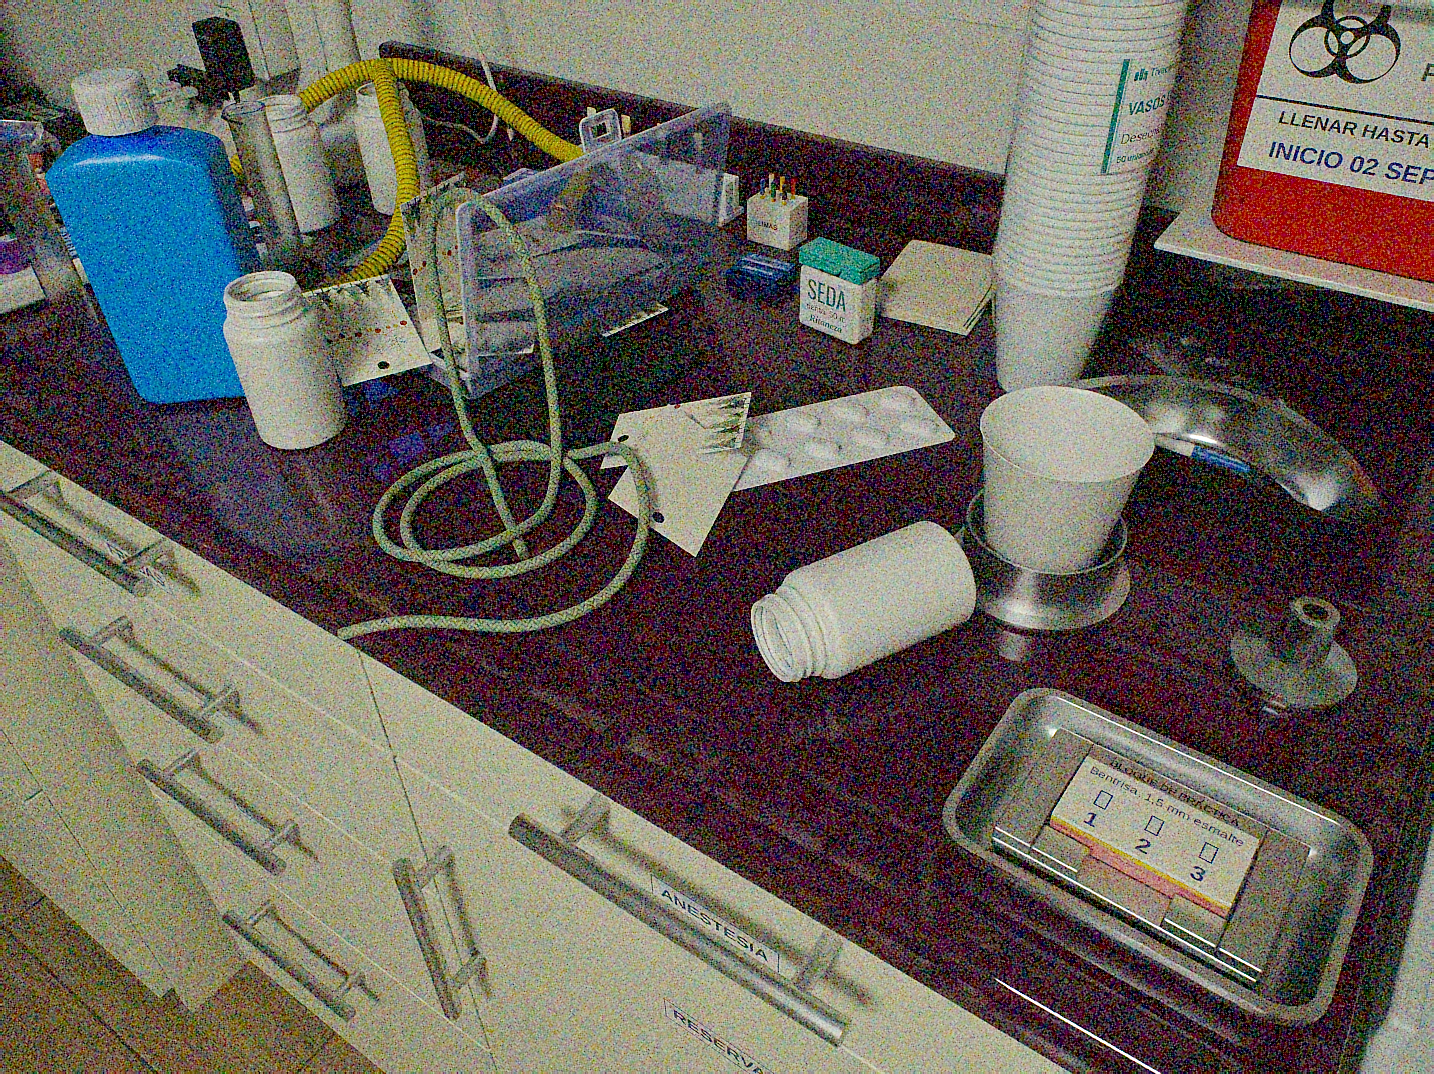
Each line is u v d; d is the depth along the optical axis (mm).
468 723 550
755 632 459
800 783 420
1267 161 518
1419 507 538
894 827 404
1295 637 437
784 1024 527
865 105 788
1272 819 392
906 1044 467
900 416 608
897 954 382
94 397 644
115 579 633
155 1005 1302
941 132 766
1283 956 361
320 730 687
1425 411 600
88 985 1323
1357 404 607
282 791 812
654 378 638
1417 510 536
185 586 686
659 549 527
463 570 511
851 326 659
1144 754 412
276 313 553
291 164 776
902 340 672
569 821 497
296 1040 1265
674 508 532
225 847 1025
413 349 627
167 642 774
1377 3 448
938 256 739
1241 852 367
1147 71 491
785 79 814
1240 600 491
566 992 687
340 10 847
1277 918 355
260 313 550
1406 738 430
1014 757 422
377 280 653
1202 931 352
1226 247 547
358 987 1022
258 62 1094
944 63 738
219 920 1274
